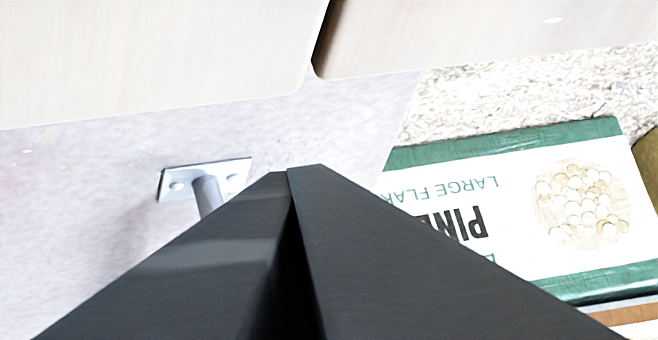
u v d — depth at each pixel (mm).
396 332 50
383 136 671
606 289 2350
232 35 354
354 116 649
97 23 337
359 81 626
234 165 656
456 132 2431
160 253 60
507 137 2451
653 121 2576
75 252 690
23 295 713
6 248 670
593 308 2338
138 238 694
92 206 658
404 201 2368
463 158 2419
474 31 379
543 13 380
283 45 363
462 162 2415
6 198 634
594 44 400
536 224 2385
